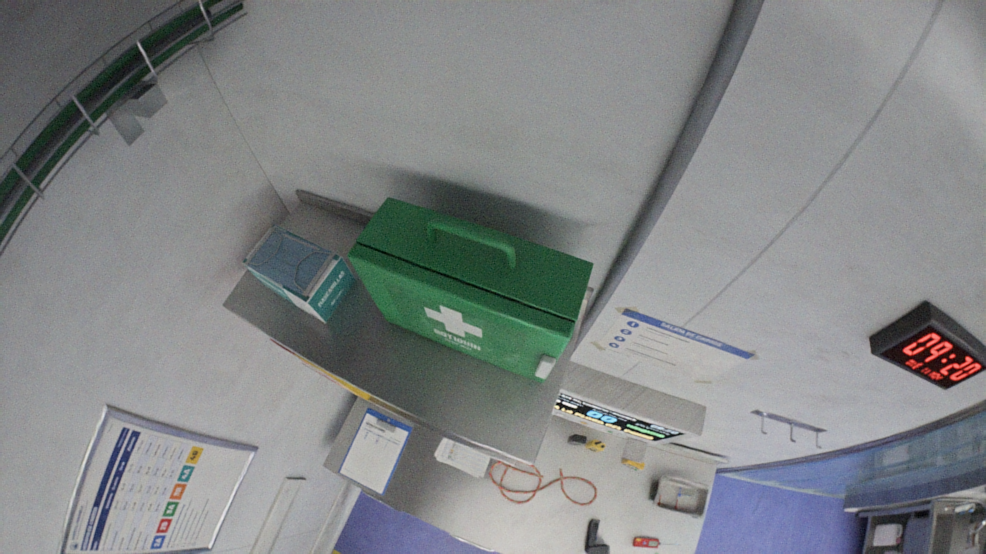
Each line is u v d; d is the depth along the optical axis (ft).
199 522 2.350
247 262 1.893
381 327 2.007
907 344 1.006
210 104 1.742
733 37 0.664
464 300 1.322
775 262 1.276
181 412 2.141
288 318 2.022
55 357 1.036
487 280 1.362
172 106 1.480
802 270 1.226
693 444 4.089
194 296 2.120
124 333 1.557
